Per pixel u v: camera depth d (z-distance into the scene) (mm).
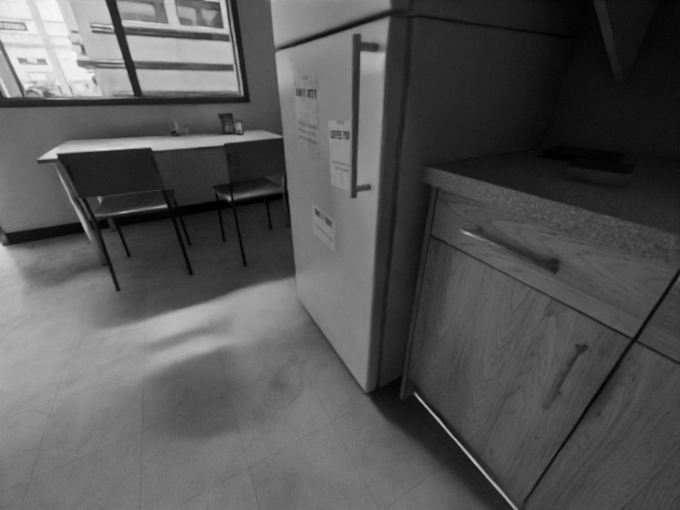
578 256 495
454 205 696
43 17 14207
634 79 789
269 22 2541
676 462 447
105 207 1748
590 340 510
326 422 1074
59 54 14948
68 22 11007
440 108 715
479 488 894
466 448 977
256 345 1400
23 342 1421
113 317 1576
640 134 804
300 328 1499
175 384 1215
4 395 1173
